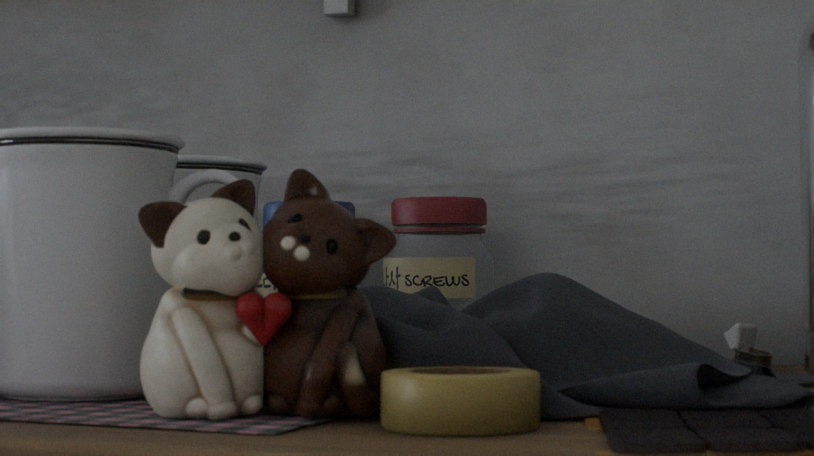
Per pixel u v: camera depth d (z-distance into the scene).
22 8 0.982
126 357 0.528
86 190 0.522
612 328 0.511
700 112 0.792
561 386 0.491
